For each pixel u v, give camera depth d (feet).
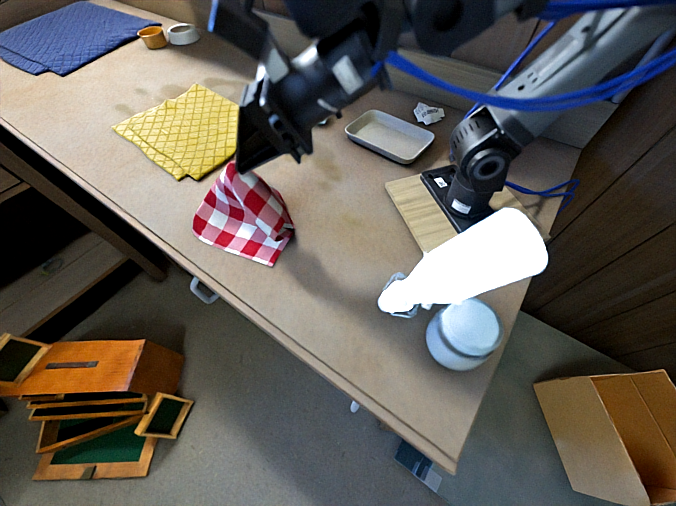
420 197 1.550
